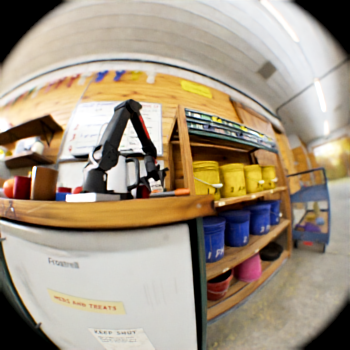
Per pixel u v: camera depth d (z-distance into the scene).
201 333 0.137
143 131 0.442
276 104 2.277
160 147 0.837
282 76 1.289
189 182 0.425
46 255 0.086
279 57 0.881
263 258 0.667
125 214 0.141
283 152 2.288
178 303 0.142
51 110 0.558
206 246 0.477
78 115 0.655
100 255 0.130
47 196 0.157
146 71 1.044
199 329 0.154
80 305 0.077
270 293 0.363
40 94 0.488
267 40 0.651
